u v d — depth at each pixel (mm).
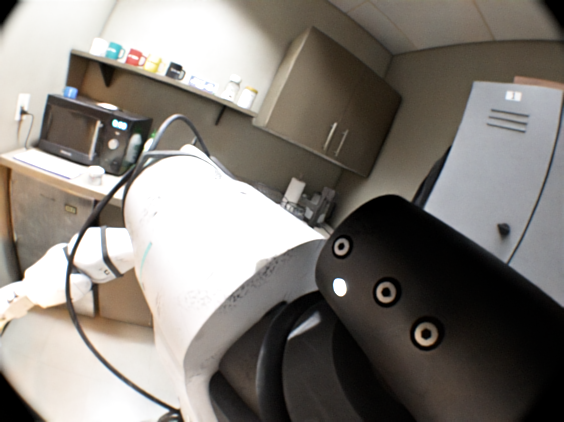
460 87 900
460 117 890
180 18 949
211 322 65
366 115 1232
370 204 71
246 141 1381
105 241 318
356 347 61
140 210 112
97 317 921
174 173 126
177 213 94
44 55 483
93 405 495
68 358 606
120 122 746
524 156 334
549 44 394
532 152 315
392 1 889
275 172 1529
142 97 1063
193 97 1169
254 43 1151
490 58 720
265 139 1417
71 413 393
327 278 70
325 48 1001
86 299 821
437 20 836
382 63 1459
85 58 765
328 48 1005
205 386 84
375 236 61
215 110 1243
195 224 88
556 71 395
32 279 218
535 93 300
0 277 479
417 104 1173
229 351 86
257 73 1234
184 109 1179
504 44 631
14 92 406
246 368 79
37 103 575
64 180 584
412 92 1225
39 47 430
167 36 971
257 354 82
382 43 1373
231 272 70
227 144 1348
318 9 1162
